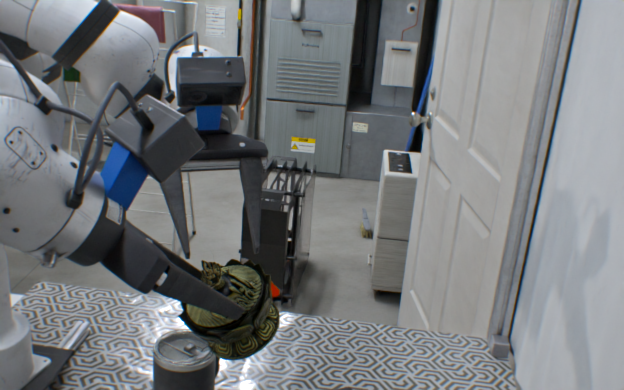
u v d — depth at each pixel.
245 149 0.742
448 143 2.296
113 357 1.086
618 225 0.741
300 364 1.104
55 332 1.139
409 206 2.965
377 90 4.737
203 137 0.743
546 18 1.590
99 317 1.192
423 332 1.221
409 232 3.007
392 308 3.068
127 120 0.538
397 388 1.062
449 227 2.251
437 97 2.444
